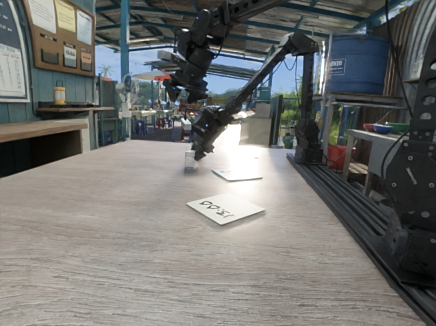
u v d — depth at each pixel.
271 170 1.075
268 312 0.322
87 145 2.064
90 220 0.551
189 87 0.669
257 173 1.013
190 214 0.605
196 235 0.510
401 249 0.360
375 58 2.412
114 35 6.701
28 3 1.544
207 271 0.402
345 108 3.958
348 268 0.421
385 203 1.850
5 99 1.400
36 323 0.290
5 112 1.429
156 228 0.531
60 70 1.843
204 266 0.414
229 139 7.581
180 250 0.456
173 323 0.297
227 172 0.988
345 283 0.382
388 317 0.318
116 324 0.289
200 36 0.617
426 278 0.347
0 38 1.380
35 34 1.582
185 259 0.430
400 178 0.372
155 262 0.418
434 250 0.343
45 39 1.664
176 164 1.099
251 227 0.555
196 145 0.935
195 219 0.580
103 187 0.765
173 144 1.643
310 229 0.560
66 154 1.631
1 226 0.495
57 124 1.459
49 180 0.800
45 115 1.760
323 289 0.368
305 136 1.077
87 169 0.953
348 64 2.485
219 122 0.964
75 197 0.675
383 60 2.452
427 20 2.219
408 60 2.380
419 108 0.363
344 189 0.800
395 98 2.388
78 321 0.290
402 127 2.029
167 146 1.553
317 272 0.410
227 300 0.342
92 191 0.727
